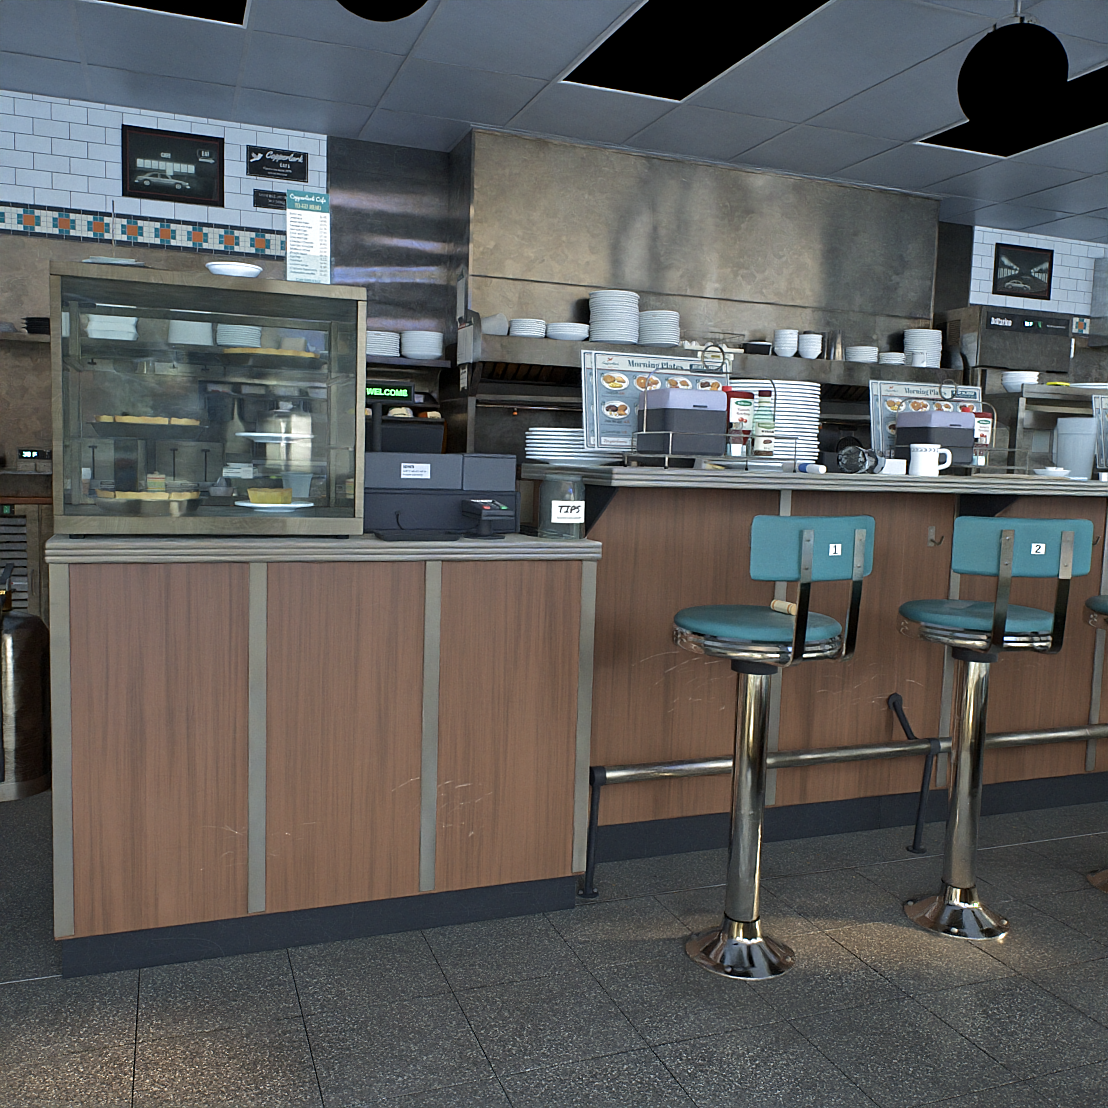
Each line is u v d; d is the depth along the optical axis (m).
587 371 2.694
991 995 2.156
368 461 2.404
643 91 4.457
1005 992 2.170
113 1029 1.929
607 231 5.320
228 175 5.055
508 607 2.336
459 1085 1.791
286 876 2.215
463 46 4.024
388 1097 1.753
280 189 5.147
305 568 2.164
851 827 3.084
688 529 2.752
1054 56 2.869
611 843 2.797
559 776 2.423
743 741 2.229
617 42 3.942
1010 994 2.163
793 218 5.703
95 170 4.845
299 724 2.192
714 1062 1.884
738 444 2.610
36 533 4.158
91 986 2.079
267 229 5.144
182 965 2.174
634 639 2.727
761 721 2.221
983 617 2.309
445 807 2.329
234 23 3.877
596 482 2.452
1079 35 3.745
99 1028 1.931
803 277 5.766
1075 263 7.027
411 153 5.360
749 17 3.684
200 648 2.105
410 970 2.184
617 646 2.711
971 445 3.199
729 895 2.276
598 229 5.301
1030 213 6.346
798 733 2.945
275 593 2.147
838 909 2.550
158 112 4.916
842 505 2.921
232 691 2.136
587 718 2.427
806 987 2.164
